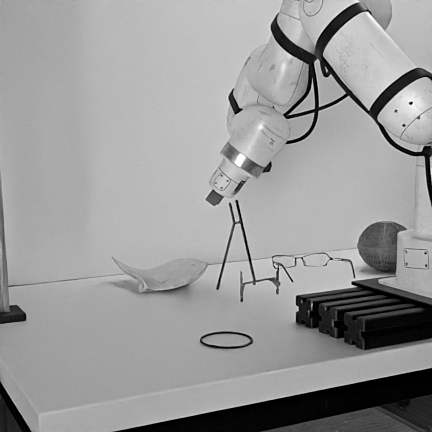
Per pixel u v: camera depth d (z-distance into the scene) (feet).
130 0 4.343
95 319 3.510
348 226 5.236
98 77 4.330
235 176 3.875
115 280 4.390
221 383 2.627
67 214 4.373
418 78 2.903
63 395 2.522
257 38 4.723
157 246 4.645
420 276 3.212
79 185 4.377
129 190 4.512
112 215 4.490
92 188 4.413
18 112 4.169
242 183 3.940
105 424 2.462
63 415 2.396
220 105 4.683
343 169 5.147
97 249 4.482
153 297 3.930
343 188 5.170
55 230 4.357
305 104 4.942
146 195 4.563
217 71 4.640
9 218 4.234
